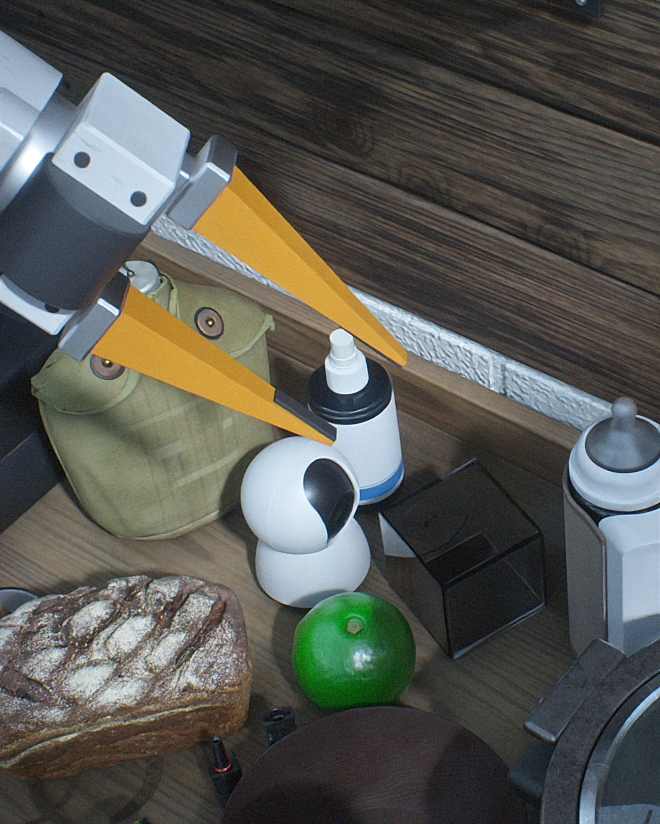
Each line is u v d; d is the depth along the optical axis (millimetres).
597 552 1016
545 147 1058
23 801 1074
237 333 1134
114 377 1094
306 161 1215
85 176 650
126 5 1229
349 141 1171
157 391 1112
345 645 1057
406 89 1103
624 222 1057
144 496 1163
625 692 920
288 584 1148
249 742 1096
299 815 1040
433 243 1185
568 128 1036
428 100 1097
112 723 1039
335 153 1189
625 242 1068
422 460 1261
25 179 651
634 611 1019
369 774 1055
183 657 1042
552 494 1231
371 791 1055
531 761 935
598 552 1015
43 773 1066
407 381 1267
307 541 1111
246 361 1148
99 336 695
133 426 1117
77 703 1021
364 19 1085
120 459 1132
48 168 641
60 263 643
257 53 1172
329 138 1182
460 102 1080
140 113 684
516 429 1221
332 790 1051
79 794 1075
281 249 689
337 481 1116
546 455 1218
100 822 1061
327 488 1110
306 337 1313
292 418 728
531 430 1211
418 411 1282
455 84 1072
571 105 1021
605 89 997
